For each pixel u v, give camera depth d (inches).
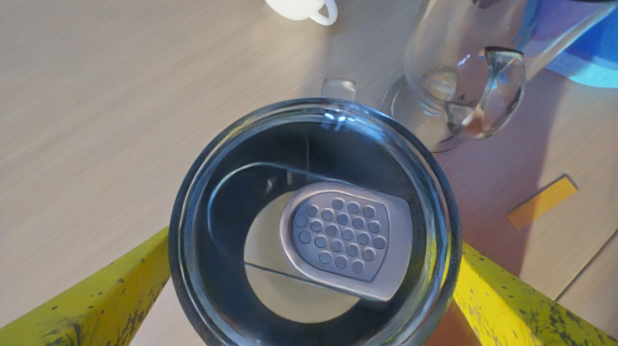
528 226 8.41
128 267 3.16
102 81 10.00
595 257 8.15
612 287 7.89
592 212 8.52
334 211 4.00
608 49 9.02
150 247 3.57
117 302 2.84
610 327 7.59
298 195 3.92
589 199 8.65
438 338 7.53
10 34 10.66
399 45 10.41
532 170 8.93
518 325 2.66
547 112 9.55
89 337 2.47
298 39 10.51
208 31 10.64
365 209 4.02
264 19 10.80
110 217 8.55
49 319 2.43
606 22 9.34
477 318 3.27
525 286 3.02
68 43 10.52
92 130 9.43
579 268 8.05
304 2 9.43
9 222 8.52
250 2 11.06
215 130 9.41
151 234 8.39
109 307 2.73
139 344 7.52
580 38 9.15
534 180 8.84
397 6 10.97
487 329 3.09
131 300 3.08
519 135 9.30
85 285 2.86
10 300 7.86
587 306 7.75
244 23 10.75
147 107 9.68
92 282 2.90
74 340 2.32
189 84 9.95
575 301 7.79
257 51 10.36
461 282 3.62
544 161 9.02
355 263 3.80
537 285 7.92
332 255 3.82
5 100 9.80
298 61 10.22
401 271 3.74
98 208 8.63
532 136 9.29
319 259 3.81
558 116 9.50
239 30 10.65
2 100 9.80
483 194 8.71
